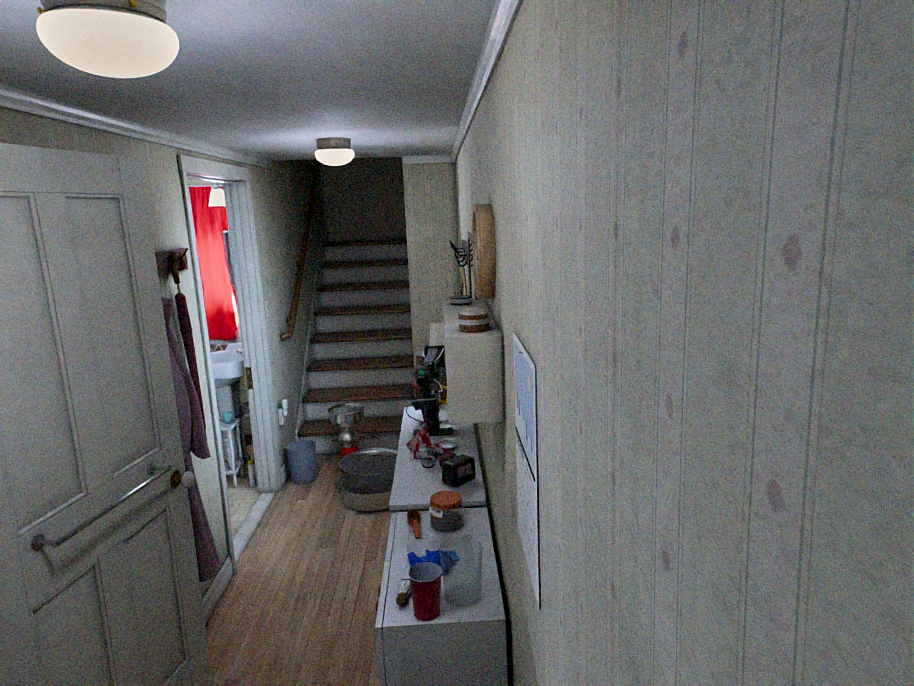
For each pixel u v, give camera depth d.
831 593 0.252
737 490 0.326
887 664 0.223
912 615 0.209
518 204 1.127
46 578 1.710
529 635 1.276
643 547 0.489
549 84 0.785
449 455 2.512
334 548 3.525
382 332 5.620
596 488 0.633
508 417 1.485
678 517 0.411
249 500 4.159
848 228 0.230
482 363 1.522
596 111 0.567
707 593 0.371
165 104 2.066
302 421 5.001
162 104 2.065
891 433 0.213
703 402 0.362
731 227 0.318
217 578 3.103
